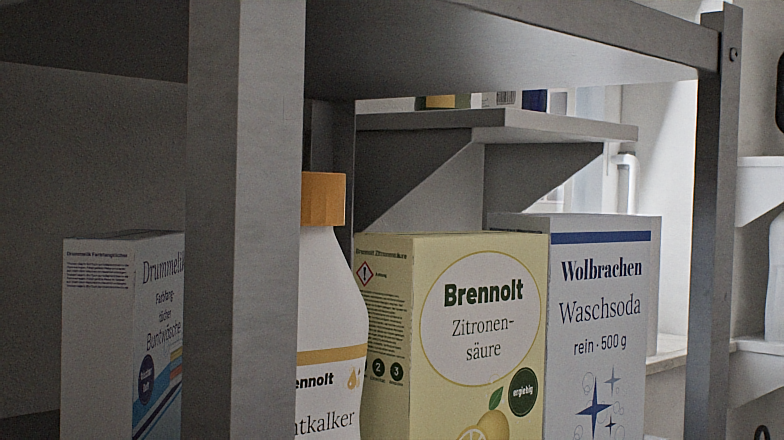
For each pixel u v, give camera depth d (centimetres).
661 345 163.6
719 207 65.1
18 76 72.2
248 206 34.4
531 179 111.2
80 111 76.1
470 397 48.8
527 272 51.7
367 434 47.9
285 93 35.5
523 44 54.4
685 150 175.1
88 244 52.4
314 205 41.4
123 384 52.6
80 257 52.5
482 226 116.2
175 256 60.4
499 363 50.3
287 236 35.9
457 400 48.1
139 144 80.3
